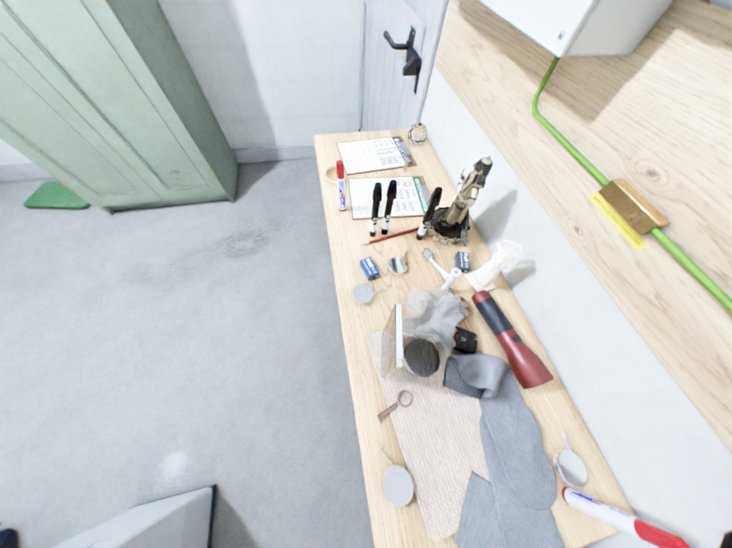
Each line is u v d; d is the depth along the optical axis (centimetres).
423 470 33.6
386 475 32.5
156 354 116.3
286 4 122.3
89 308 125.7
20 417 101.0
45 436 98.3
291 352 120.2
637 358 30.2
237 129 169.4
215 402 107.6
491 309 43.3
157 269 139.4
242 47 132.9
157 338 120.0
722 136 20.4
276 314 129.7
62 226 150.8
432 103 71.1
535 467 33.7
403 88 90.8
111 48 91.0
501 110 43.6
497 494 32.1
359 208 58.4
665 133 23.7
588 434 37.3
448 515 31.4
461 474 33.6
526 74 37.6
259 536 87.3
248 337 122.8
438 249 53.9
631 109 25.9
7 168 159.8
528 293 46.0
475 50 47.8
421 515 31.5
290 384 112.9
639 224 25.5
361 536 88.7
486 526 30.9
